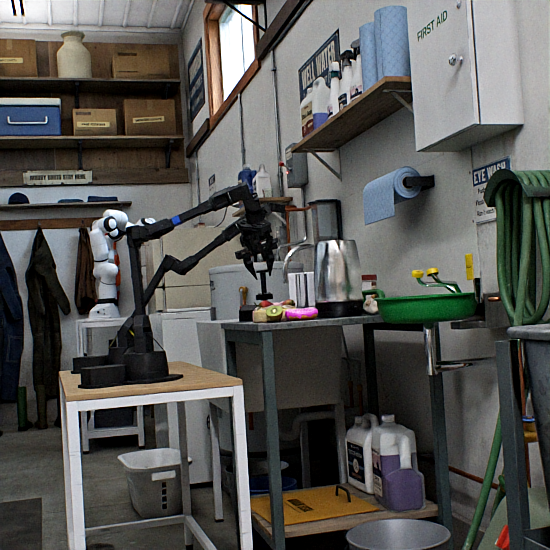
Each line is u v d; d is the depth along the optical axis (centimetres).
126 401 202.5
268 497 272.7
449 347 256.5
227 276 366.4
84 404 199.4
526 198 186.9
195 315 406.0
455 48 211.9
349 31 328.3
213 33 628.7
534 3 201.0
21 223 711.6
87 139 695.3
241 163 539.5
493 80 206.4
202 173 692.2
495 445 185.8
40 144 703.1
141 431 534.4
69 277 722.5
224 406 296.4
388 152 295.9
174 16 726.0
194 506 368.1
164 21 738.9
